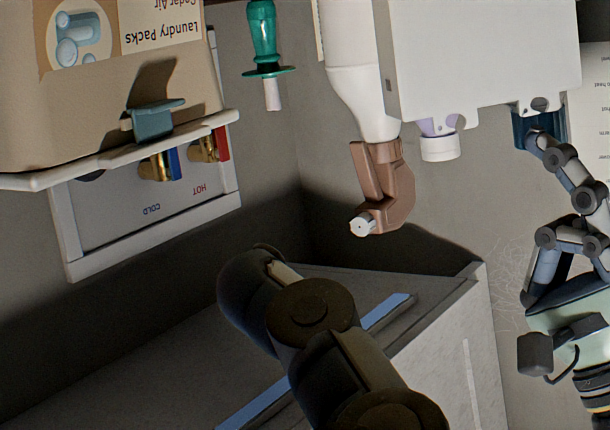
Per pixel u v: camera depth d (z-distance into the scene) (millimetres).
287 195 1229
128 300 915
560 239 554
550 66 458
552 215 1126
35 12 429
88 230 864
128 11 506
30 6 431
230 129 1119
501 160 1138
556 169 565
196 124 562
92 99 472
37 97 431
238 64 1142
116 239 903
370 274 1141
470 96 433
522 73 449
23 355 758
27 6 429
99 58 481
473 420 1068
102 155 473
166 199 988
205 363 875
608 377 535
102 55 483
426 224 1196
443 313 999
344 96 694
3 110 423
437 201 1183
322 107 1226
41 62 435
